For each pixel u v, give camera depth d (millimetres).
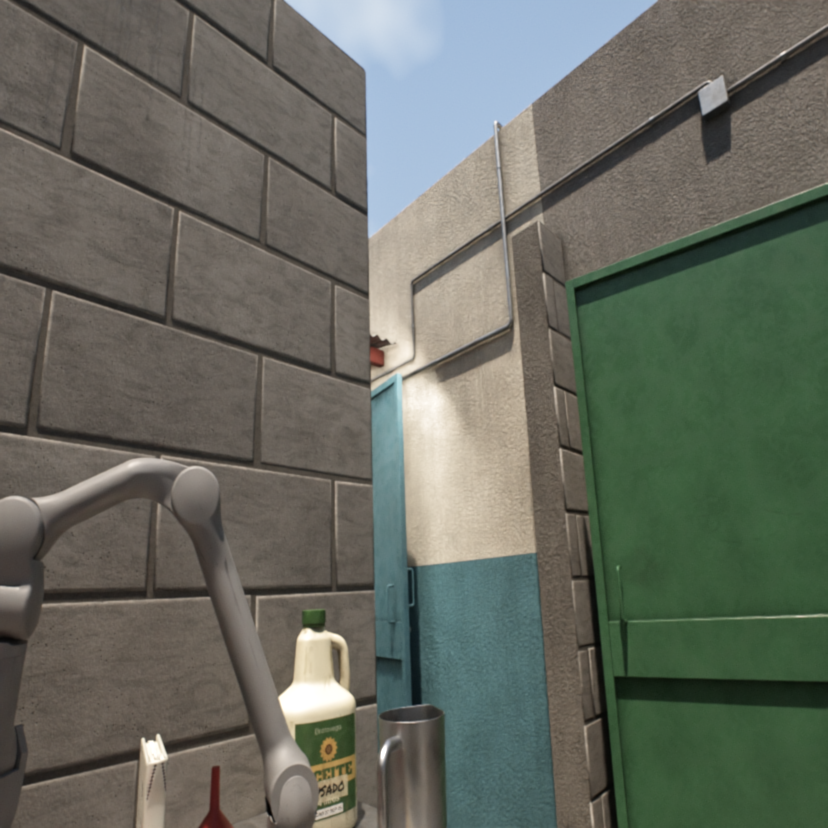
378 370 3238
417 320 3018
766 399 1571
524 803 2152
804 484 1484
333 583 1145
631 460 1778
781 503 1510
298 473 1127
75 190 888
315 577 1112
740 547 1554
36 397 798
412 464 2908
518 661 2256
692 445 1673
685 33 2014
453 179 2928
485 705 2356
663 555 1675
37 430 792
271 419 1100
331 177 1351
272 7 1299
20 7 871
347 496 1211
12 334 787
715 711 1528
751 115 1802
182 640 894
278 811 656
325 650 914
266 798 737
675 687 1599
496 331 2534
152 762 542
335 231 1328
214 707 914
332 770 846
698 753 1537
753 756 1459
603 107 2255
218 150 1113
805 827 1369
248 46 1220
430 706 783
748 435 1585
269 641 1011
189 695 887
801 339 1540
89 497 674
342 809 845
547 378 2086
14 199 818
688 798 1534
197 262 1035
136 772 811
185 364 982
